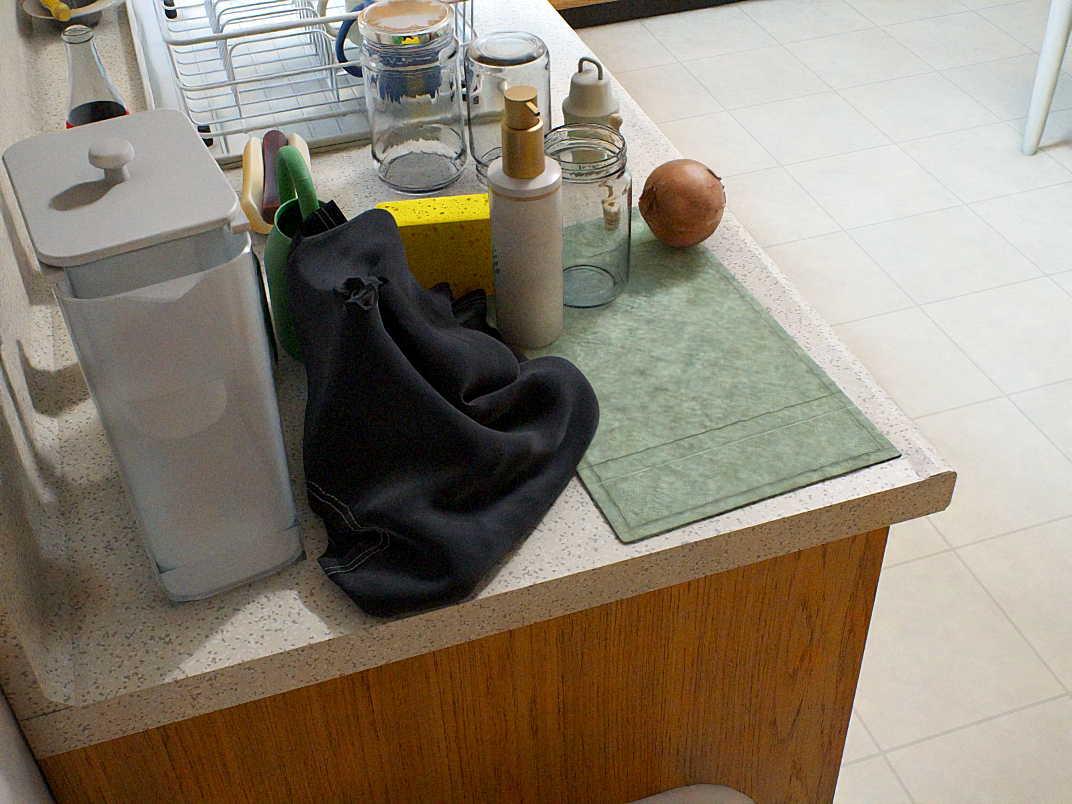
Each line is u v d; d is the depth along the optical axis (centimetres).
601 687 92.5
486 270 105.9
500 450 85.7
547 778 97.4
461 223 102.7
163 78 141.5
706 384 98.0
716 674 96.1
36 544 84.4
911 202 290.7
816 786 111.3
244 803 87.6
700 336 102.6
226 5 156.7
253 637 80.4
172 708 79.4
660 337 102.7
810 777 110.0
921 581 203.2
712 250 112.7
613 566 84.6
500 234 96.1
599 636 88.9
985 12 369.2
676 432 93.7
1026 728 181.4
